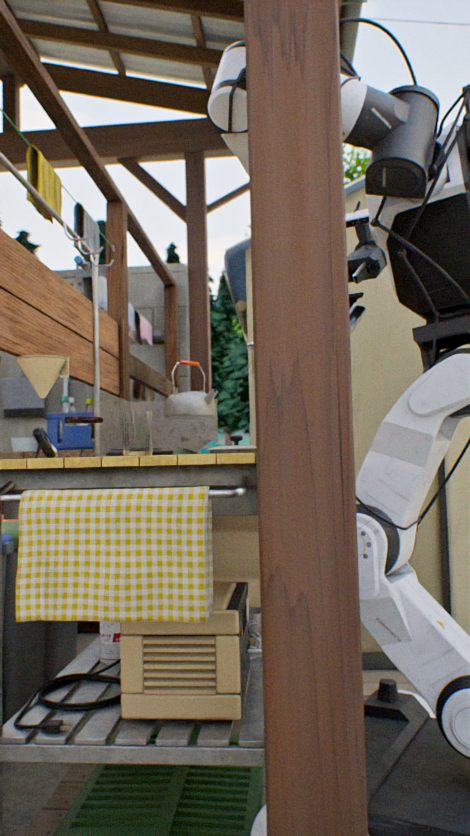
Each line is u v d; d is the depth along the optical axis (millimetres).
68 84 4453
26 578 1030
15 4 3969
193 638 1155
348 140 1107
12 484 1124
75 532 1022
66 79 4457
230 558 1903
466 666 1205
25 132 4279
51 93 1894
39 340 1771
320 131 874
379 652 2412
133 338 4044
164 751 1082
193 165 4159
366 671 2404
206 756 1075
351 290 2496
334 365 855
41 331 1788
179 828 1275
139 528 1012
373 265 1606
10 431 4086
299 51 882
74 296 2081
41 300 1795
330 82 876
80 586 1019
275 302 867
